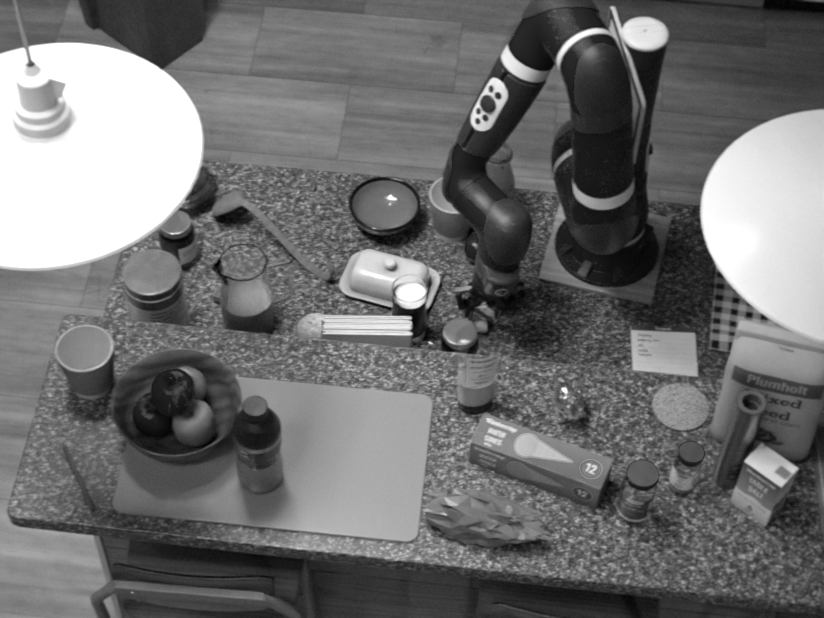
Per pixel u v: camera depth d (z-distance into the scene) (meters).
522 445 2.819
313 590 3.521
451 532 2.772
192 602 2.944
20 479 2.867
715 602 2.743
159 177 2.276
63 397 2.967
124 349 3.027
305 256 3.401
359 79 4.954
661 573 2.747
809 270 2.152
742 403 2.659
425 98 4.905
